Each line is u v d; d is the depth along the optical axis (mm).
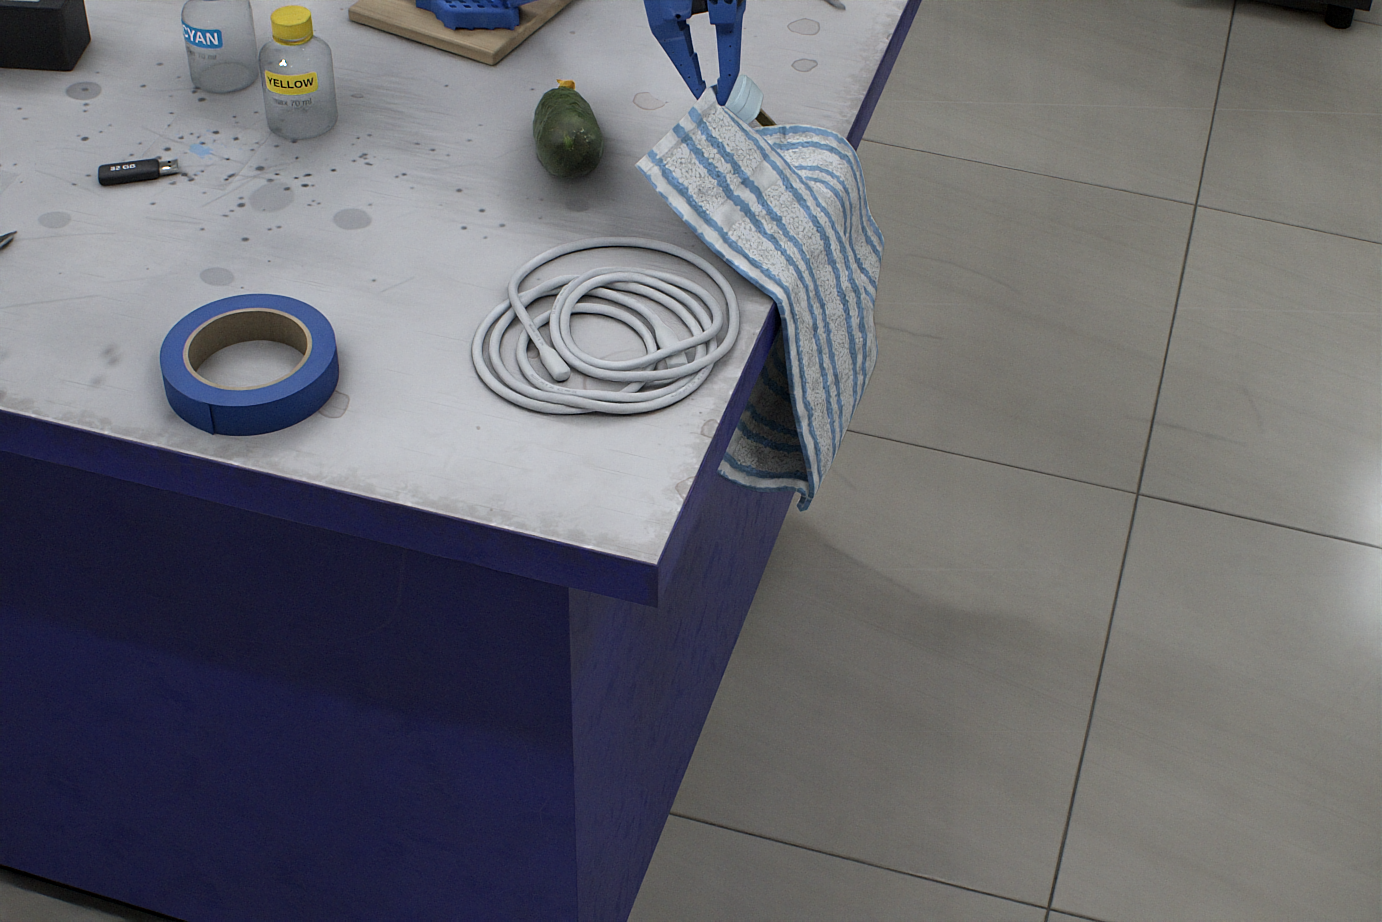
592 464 1270
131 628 1562
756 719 2113
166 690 1604
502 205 1464
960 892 1963
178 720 1627
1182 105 2980
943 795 2048
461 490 1250
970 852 1997
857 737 2099
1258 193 2823
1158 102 2983
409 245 1427
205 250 1418
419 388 1318
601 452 1278
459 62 1601
